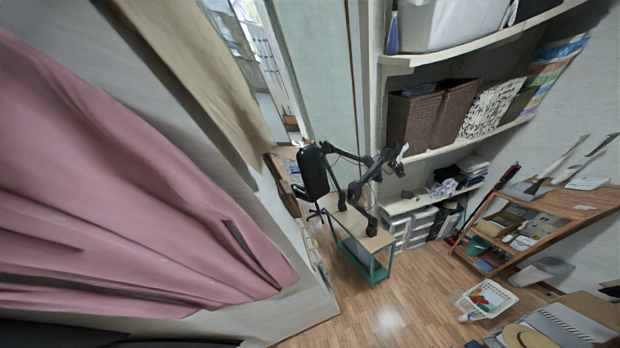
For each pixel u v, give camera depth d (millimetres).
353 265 2148
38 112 327
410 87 1094
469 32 950
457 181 1757
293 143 5633
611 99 1362
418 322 1629
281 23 2175
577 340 1321
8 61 306
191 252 521
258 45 5005
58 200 409
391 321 1636
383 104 1222
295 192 2423
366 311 1710
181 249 507
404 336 1539
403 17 981
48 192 401
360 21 1060
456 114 1210
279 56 4415
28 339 574
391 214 1579
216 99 383
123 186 383
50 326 585
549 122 1544
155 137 358
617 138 1367
